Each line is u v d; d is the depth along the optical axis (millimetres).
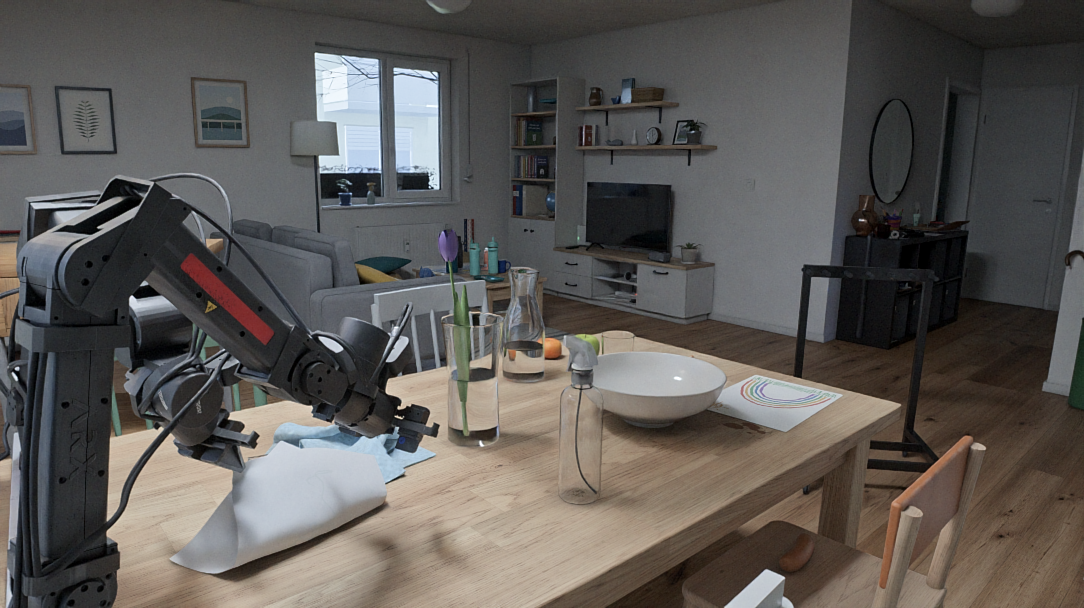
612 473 1090
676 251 5774
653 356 1446
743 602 545
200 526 905
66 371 504
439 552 859
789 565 1181
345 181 5748
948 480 1012
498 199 6857
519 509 972
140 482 1026
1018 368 4253
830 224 4721
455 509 969
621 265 6225
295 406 1370
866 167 4908
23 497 479
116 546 549
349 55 5735
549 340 1737
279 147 5338
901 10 4892
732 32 5096
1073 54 5716
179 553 829
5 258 1707
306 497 882
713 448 1190
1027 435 3151
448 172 6551
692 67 5410
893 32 4878
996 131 6249
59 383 501
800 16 4677
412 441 860
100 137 4501
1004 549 2181
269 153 5294
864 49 4612
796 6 4688
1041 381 3984
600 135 6259
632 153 5999
